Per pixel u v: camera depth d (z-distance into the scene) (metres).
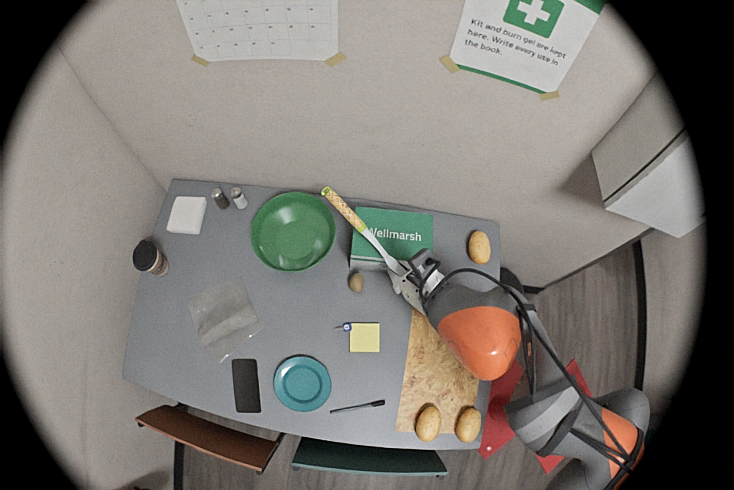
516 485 1.284
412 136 0.687
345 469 0.703
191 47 0.485
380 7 0.391
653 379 1.237
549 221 0.905
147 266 0.797
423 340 0.862
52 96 0.445
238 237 0.952
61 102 0.486
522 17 0.336
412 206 0.995
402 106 0.604
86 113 0.598
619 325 1.575
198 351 0.841
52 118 0.473
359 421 0.791
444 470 0.703
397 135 0.694
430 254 0.595
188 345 0.845
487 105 0.546
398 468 0.722
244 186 1.007
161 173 0.999
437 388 0.819
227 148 0.827
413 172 0.821
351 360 0.845
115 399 0.848
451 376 0.829
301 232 0.951
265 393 0.811
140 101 0.635
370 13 0.405
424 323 0.878
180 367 0.822
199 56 0.509
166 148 0.845
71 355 0.643
